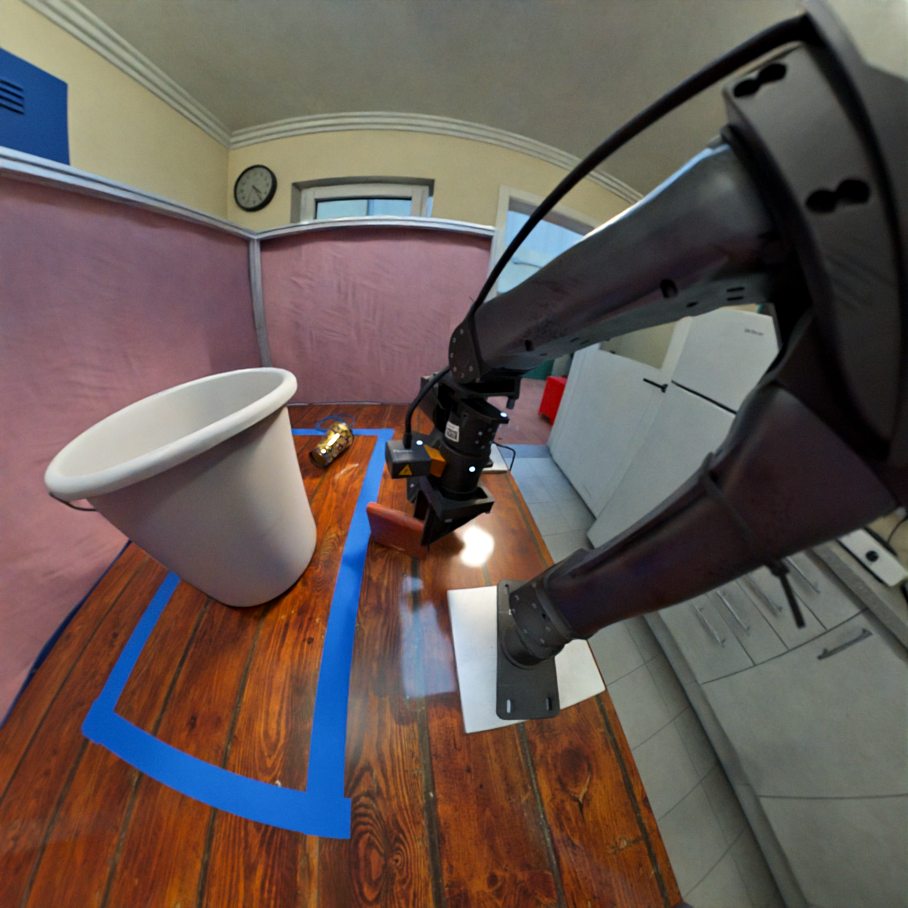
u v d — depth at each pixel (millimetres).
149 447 172
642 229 53
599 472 1496
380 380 849
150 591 169
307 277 582
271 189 628
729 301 51
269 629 209
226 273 406
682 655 590
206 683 122
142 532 94
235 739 89
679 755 288
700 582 61
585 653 221
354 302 673
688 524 68
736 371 459
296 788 73
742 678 292
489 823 71
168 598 177
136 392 233
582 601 122
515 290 124
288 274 563
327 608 257
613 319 88
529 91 333
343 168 688
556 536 1353
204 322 381
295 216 833
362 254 581
